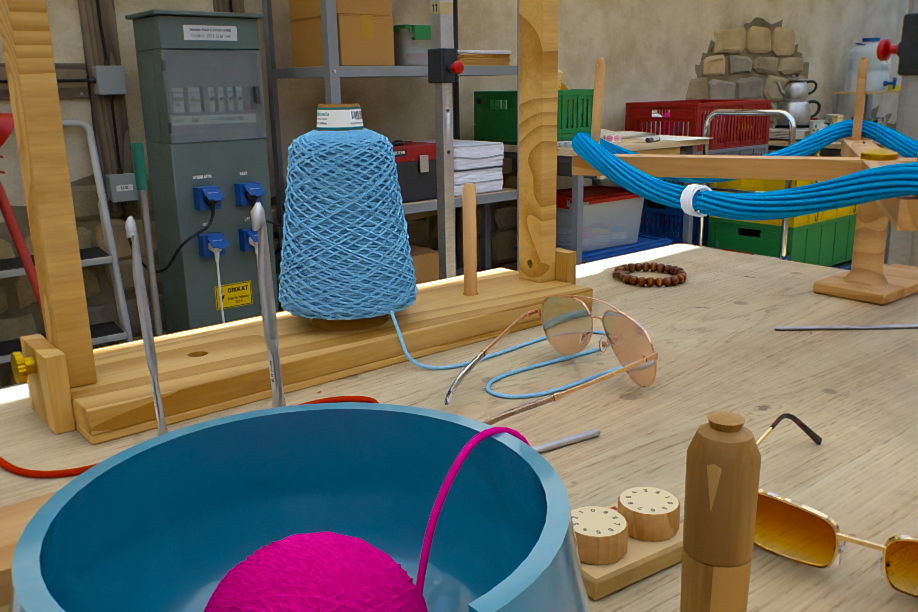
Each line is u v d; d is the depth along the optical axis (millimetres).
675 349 662
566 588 209
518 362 638
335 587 226
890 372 602
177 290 2553
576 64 3816
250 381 562
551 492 235
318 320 658
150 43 2374
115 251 2551
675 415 532
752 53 4693
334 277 620
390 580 236
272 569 231
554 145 770
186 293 2505
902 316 741
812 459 468
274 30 2863
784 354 645
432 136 3374
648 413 536
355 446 306
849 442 489
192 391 536
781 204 615
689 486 287
